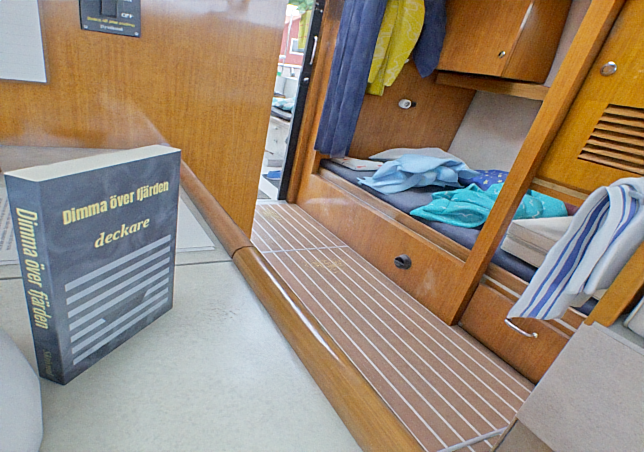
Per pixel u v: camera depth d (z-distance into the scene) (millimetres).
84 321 270
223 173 976
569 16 2057
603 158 1148
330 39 2248
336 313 1614
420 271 1753
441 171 2117
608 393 780
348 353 1400
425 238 1783
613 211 693
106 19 724
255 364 319
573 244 784
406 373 1345
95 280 265
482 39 2177
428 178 2060
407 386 1290
